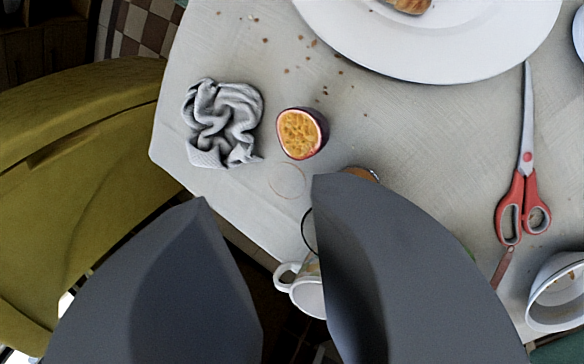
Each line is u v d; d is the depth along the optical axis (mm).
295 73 207
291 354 2021
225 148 275
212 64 222
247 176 317
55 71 737
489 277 274
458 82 143
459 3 106
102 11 716
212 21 184
